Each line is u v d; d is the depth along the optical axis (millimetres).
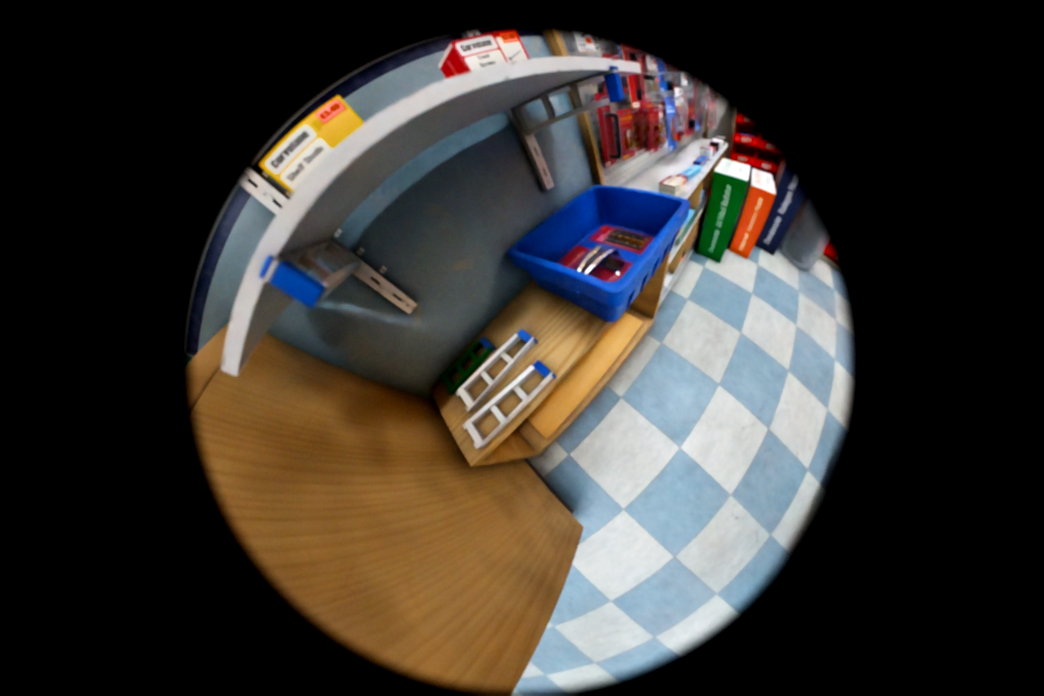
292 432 121
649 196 278
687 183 294
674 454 489
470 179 235
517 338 397
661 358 635
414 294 311
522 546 256
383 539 124
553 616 353
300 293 69
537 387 329
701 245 635
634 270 218
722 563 213
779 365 350
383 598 67
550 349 366
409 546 139
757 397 382
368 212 178
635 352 693
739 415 407
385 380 367
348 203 109
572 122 219
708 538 293
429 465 292
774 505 196
